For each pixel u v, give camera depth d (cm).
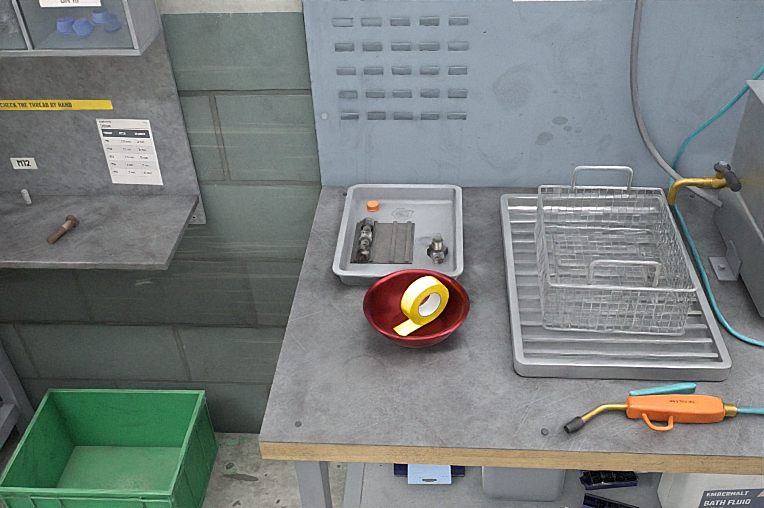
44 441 185.5
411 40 131.5
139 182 154.6
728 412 100.1
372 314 115.9
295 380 109.8
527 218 138.9
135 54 125.3
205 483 189.5
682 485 147.1
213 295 173.8
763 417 101.2
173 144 148.5
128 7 120.5
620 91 134.6
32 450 179.9
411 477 166.0
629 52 130.1
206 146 149.7
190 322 179.6
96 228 147.2
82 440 199.8
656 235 127.4
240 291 172.5
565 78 133.8
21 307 180.4
